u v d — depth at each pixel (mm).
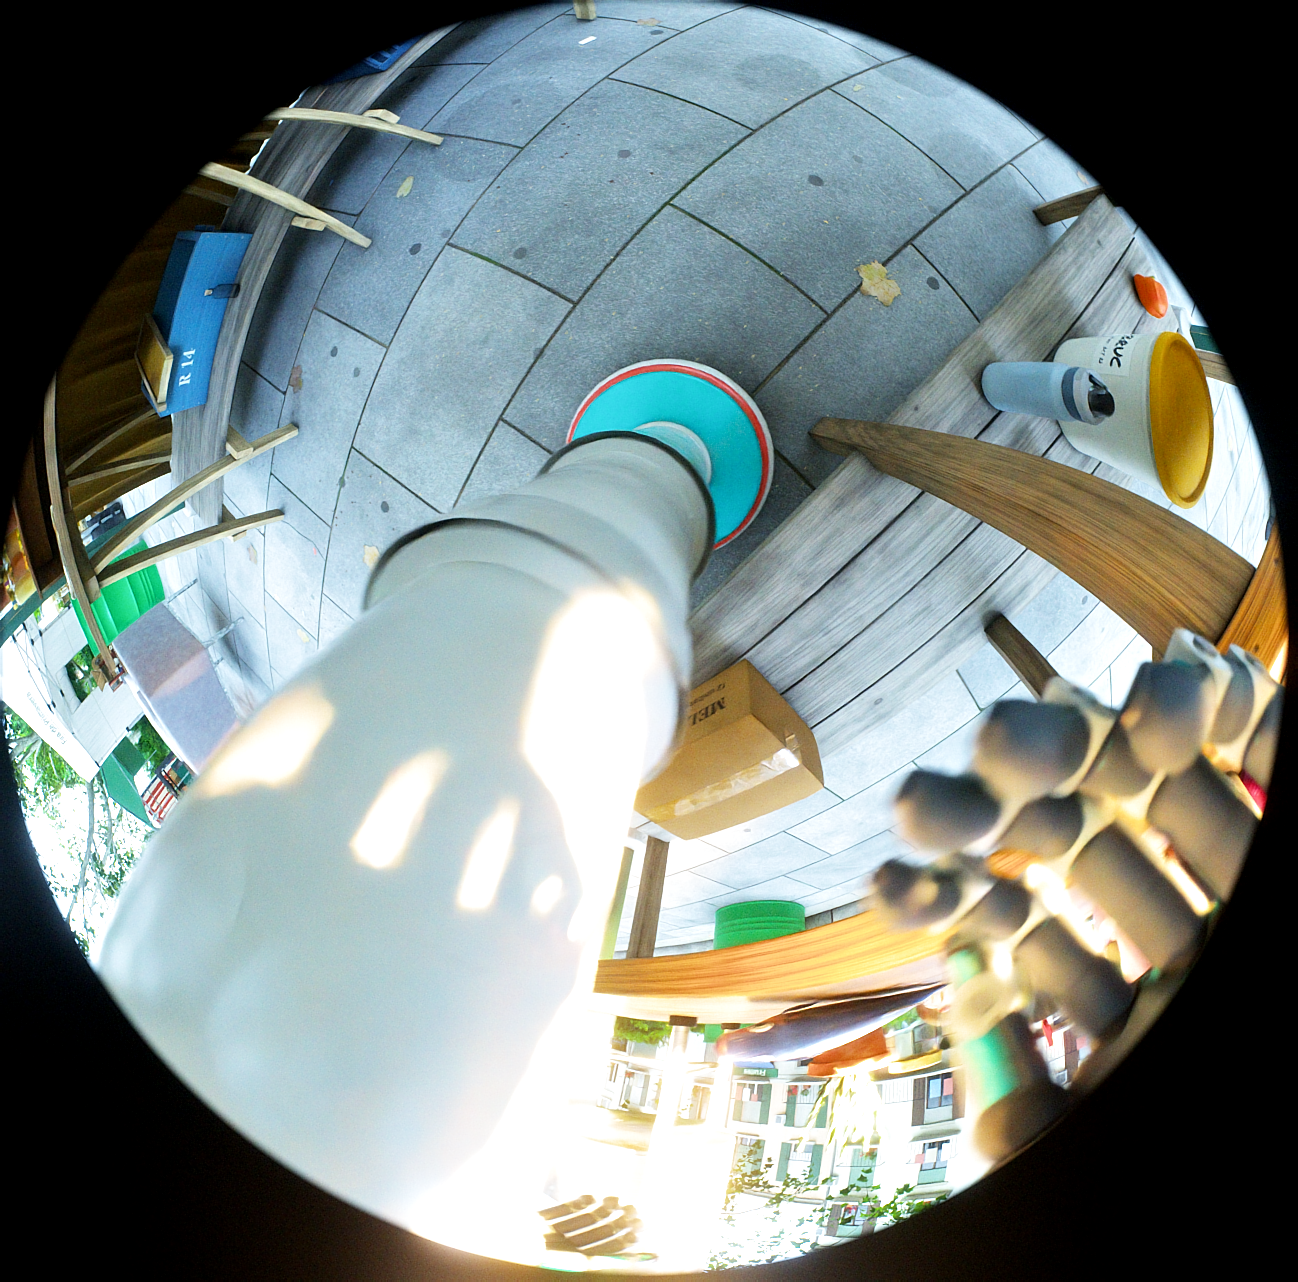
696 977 153
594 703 94
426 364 668
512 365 665
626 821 987
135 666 714
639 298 564
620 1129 211
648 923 806
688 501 282
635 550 127
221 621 1390
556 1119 212
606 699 100
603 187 414
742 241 463
